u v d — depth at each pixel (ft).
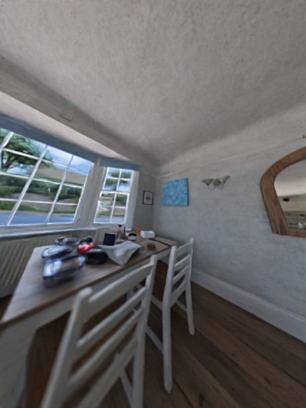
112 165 5.745
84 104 3.457
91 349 1.222
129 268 2.027
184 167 5.974
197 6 1.717
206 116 3.643
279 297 2.646
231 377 1.704
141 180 6.251
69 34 2.068
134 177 6.040
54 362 1.105
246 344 2.166
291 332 2.377
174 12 1.780
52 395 0.689
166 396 1.495
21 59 2.464
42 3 1.765
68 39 2.130
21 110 3.084
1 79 2.622
